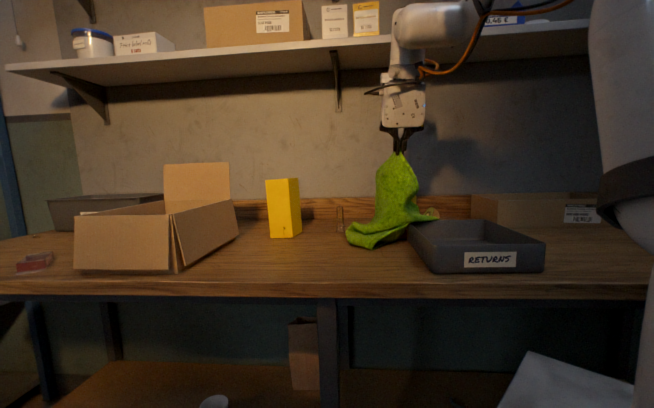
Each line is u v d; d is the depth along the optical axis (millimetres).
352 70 1136
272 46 925
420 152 1158
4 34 1258
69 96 1259
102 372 1322
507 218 927
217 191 898
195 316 1375
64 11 1206
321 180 1211
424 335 1283
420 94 706
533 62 1073
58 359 1486
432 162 1159
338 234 936
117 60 978
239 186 1248
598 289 507
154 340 1416
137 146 1264
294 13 920
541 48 980
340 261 670
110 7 1186
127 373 1310
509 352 1259
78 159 1299
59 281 607
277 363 1372
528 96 1091
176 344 1408
